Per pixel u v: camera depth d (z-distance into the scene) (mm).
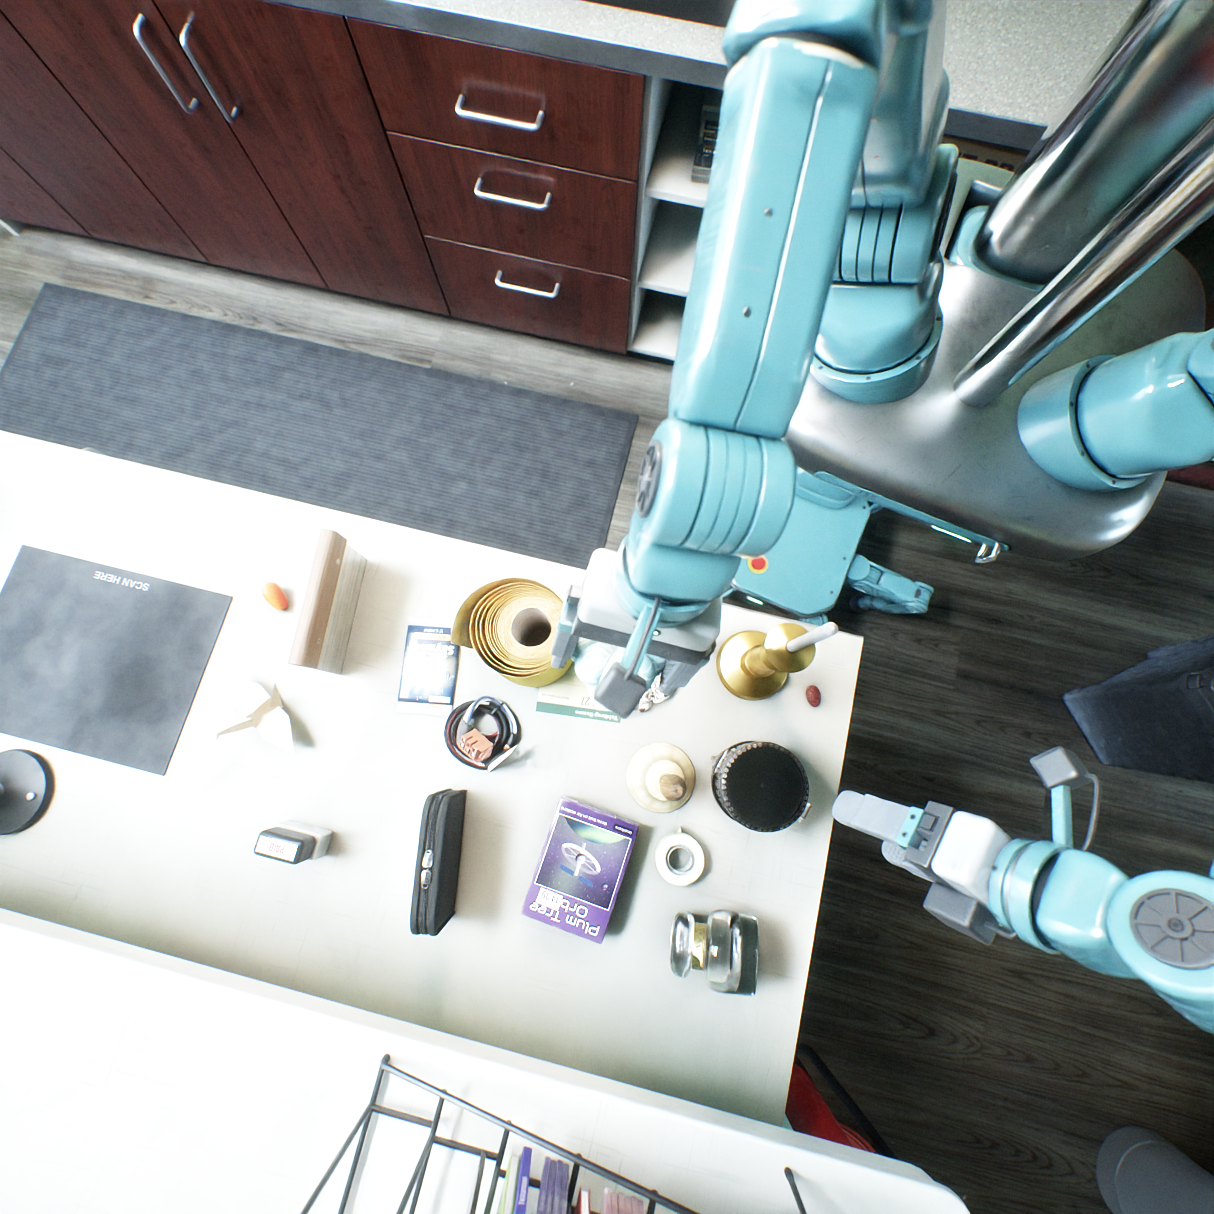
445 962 693
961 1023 1484
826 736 743
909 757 1612
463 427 1801
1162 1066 1465
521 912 671
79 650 763
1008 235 721
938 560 1722
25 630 769
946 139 1085
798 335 287
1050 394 683
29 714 747
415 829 722
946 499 712
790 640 600
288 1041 490
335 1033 491
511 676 643
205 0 1055
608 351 1853
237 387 1828
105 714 747
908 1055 1471
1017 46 959
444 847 633
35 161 1556
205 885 709
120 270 1917
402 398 1820
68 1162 473
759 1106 663
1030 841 419
